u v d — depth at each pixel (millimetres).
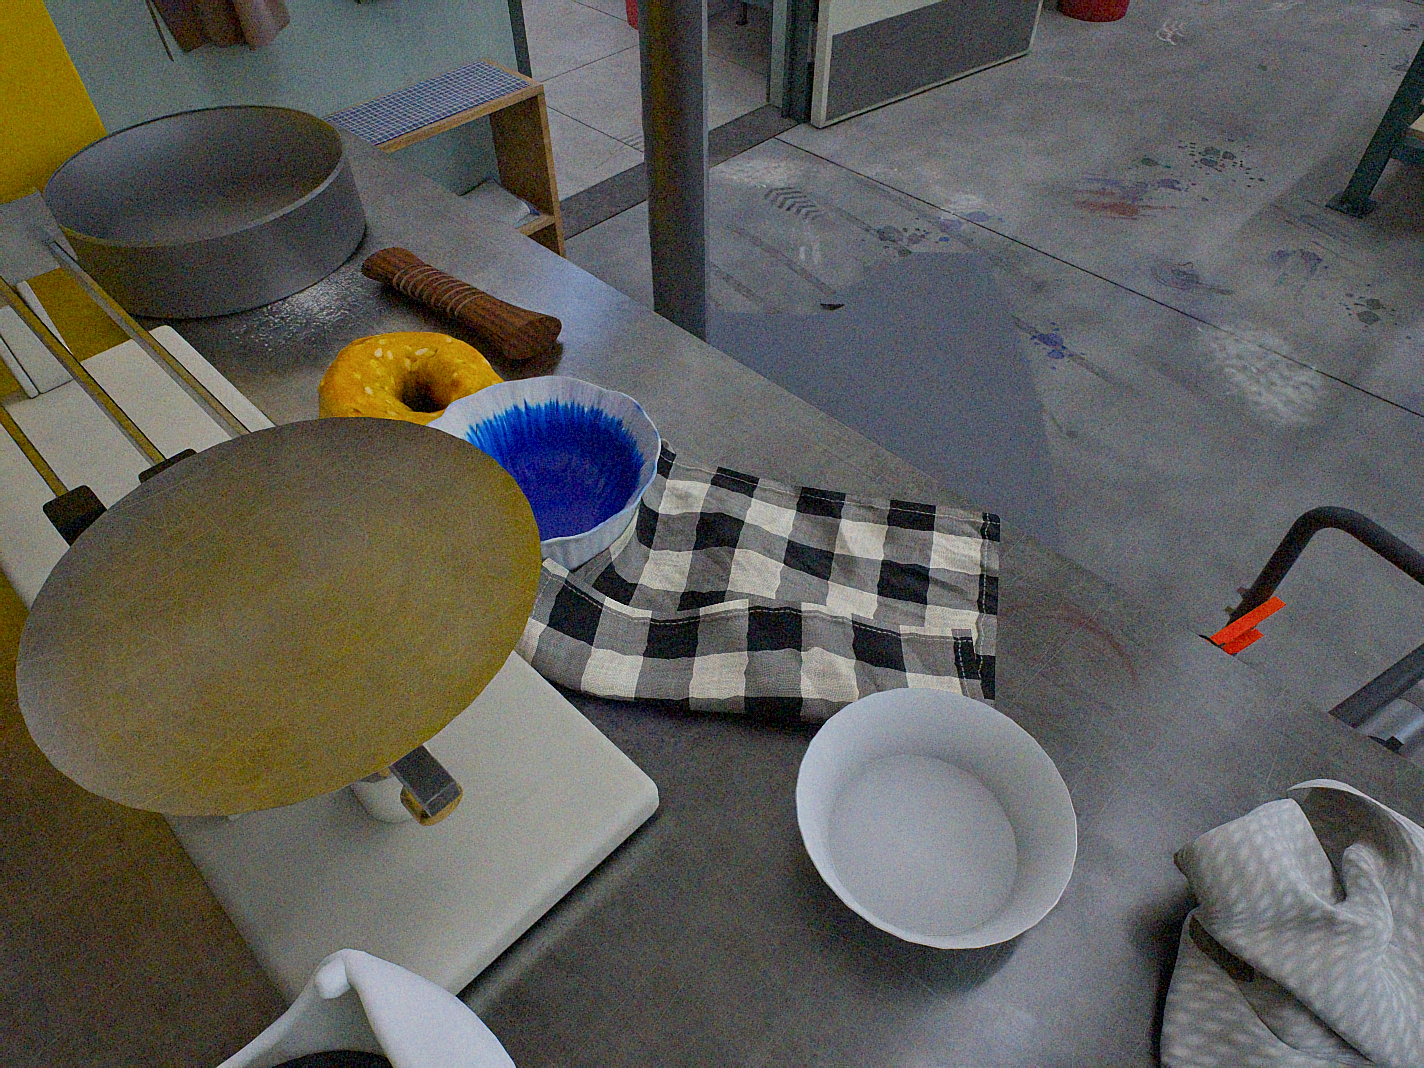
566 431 503
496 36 1835
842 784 403
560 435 505
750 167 2474
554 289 660
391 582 287
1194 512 1633
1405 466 1705
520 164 1916
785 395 581
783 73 2577
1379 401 1827
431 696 260
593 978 355
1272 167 2455
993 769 397
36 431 526
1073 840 354
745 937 364
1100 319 2012
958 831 389
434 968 333
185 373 418
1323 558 1561
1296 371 1890
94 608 281
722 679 426
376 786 346
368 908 347
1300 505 1642
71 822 398
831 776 395
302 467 321
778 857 385
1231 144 2542
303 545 297
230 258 615
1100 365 1907
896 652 447
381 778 345
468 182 1965
